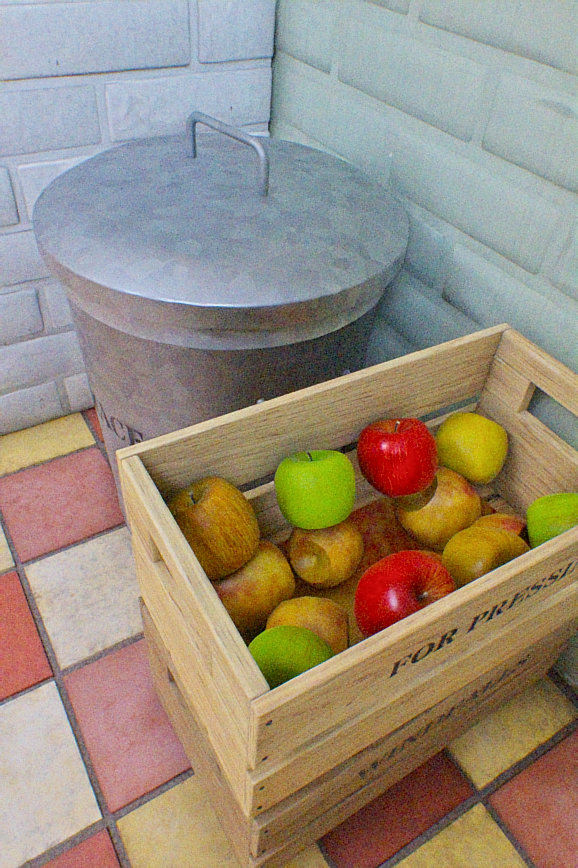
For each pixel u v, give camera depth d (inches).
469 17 20.93
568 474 21.93
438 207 24.77
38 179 28.31
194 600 14.03
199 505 17.42
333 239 19.77
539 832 23.07
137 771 23.69
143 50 27.32
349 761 18.04
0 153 26.96
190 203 20.41
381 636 13.56
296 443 20.46
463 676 18.63
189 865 21.67
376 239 20.63
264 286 18.39
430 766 24.49
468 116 22.20
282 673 15.12
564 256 20.69
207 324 18.46
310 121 30.07
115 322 19.99
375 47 24.99
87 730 24.65
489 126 21.59
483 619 15.93
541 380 21.69
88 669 26.42
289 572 19.39
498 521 21.38
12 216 28.70
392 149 26.07
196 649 15.78
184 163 22.61
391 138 25.92
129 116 28.76
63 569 29.86
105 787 23.24
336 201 21.53
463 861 22.27
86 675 26.23
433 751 23.79
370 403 21.18
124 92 28.02
